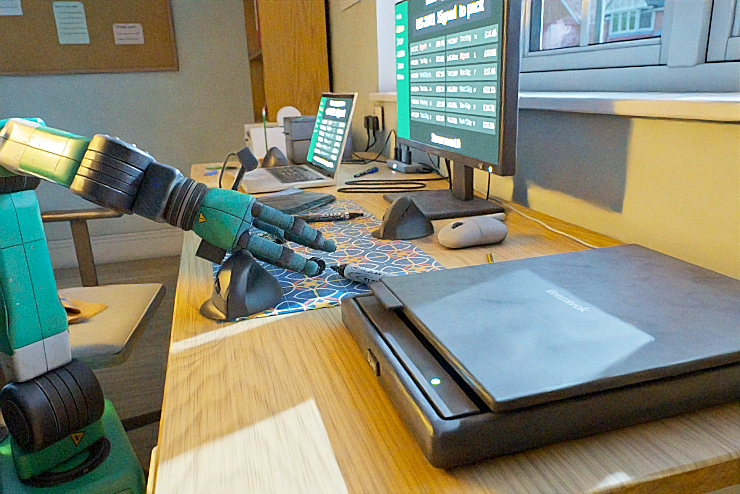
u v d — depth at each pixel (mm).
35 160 661
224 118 3351
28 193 815
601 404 380
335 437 403
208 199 627
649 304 491
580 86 1187
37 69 3005
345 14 2332
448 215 1019
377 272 683
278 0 2479
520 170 1158
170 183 620
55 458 907
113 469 900
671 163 777
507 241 867
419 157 1705
